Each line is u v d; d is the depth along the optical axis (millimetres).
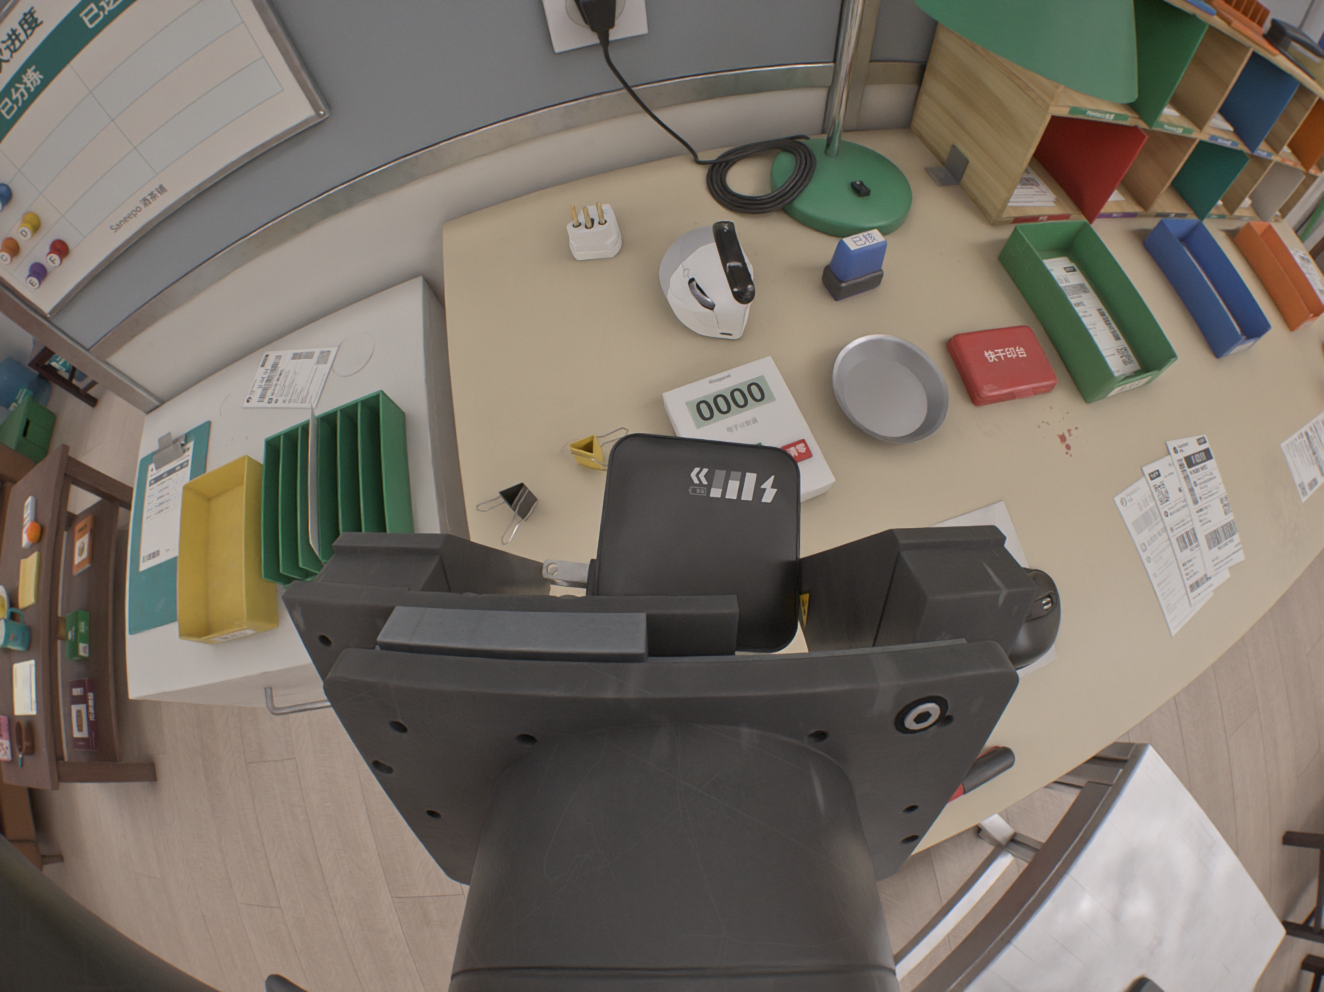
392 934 879
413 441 479
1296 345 382
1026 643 288
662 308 433
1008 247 410
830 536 360
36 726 656
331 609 79
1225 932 184
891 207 431
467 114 398
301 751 1036
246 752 1036
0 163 153
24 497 899
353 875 930
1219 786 786
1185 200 455
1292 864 595
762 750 64
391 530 403
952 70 390
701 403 373
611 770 61
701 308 380
